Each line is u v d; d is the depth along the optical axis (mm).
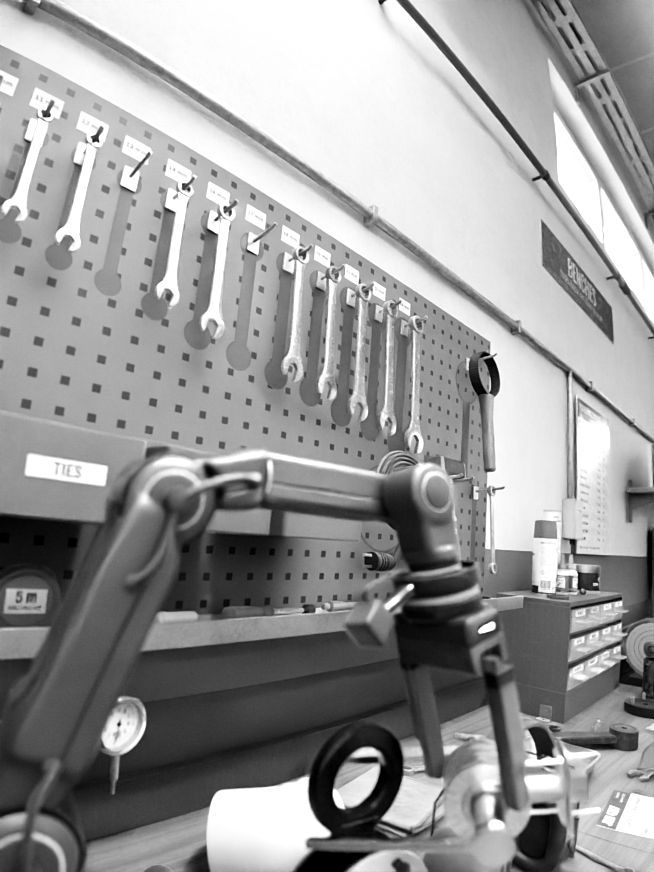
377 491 413
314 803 370
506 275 1547
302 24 966
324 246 915
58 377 577
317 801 370
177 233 658
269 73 892
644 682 1330
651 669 1316
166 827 609
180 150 710
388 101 1163
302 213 929
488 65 1629
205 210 736
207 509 326
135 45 672
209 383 723
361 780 776
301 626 669
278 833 495
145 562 297
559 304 1872
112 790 476
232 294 762
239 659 768
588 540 1883
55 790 260
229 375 749
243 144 839
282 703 820
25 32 580
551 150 2003
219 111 781
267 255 817
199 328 717
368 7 1142
